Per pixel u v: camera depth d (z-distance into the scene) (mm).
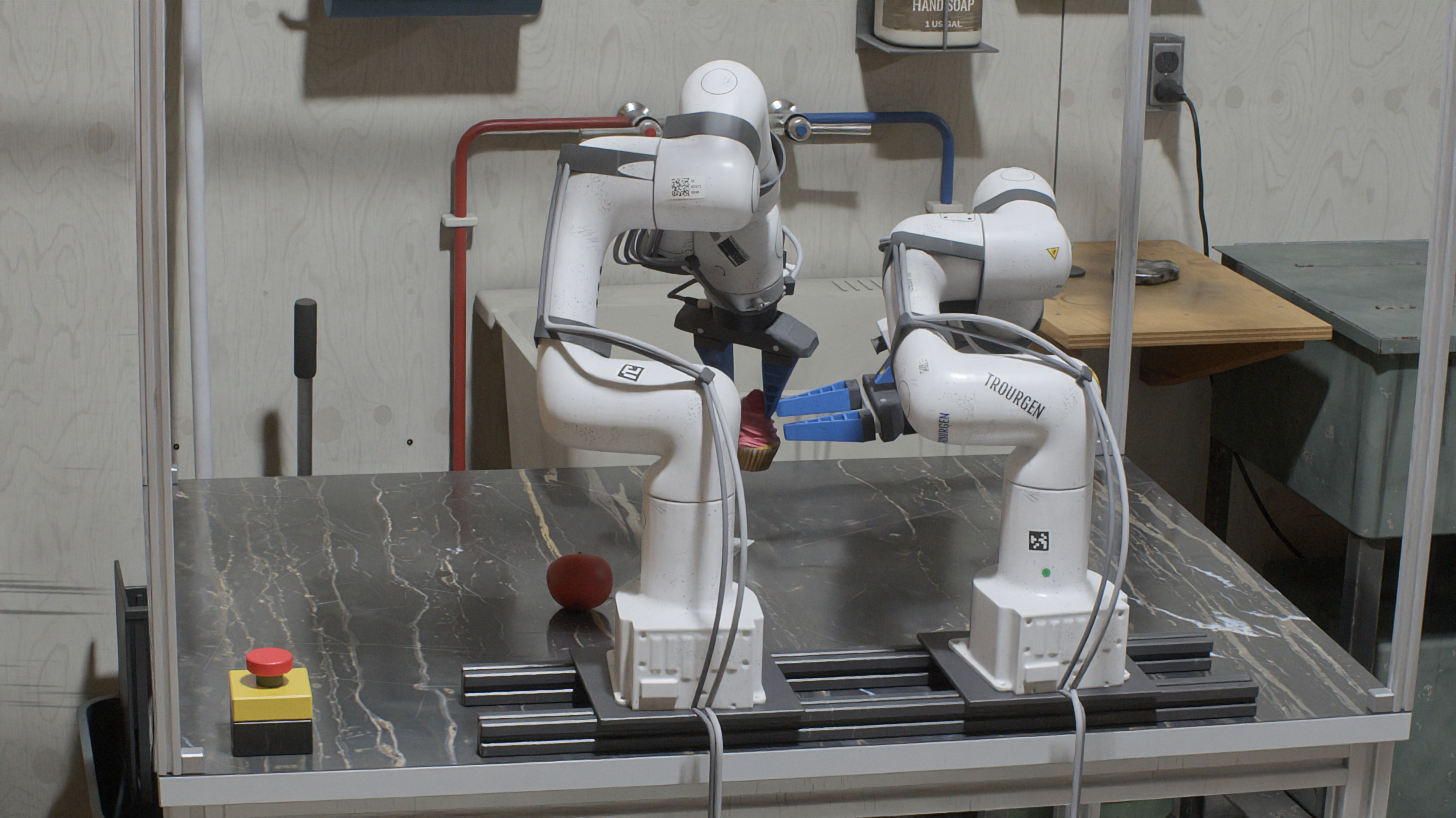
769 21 3902
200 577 2966
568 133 3877
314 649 2778
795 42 3919
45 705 3914
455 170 3826
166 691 2456
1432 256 2575
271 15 3737
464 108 3833
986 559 3087
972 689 2620
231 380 3856
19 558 3850
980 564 3071
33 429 3807
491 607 2906
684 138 2589
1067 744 2625
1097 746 2632
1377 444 3648
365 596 2926
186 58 3634
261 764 2505
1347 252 4058
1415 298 3801
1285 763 2698
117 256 3773
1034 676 2603
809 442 3475
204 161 3767
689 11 3871
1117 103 4056
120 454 3846
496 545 3091
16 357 3775
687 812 2584
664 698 2551
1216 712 2659
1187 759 2665
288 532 3114
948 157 3982
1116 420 3459
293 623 2845
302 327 3691
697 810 2585
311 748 2529
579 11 3835
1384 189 4195
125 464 3851
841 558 3079
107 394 3819
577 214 2570
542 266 2556
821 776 2588
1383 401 3632
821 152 3970
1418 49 4148
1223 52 4074
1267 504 4288
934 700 2609
